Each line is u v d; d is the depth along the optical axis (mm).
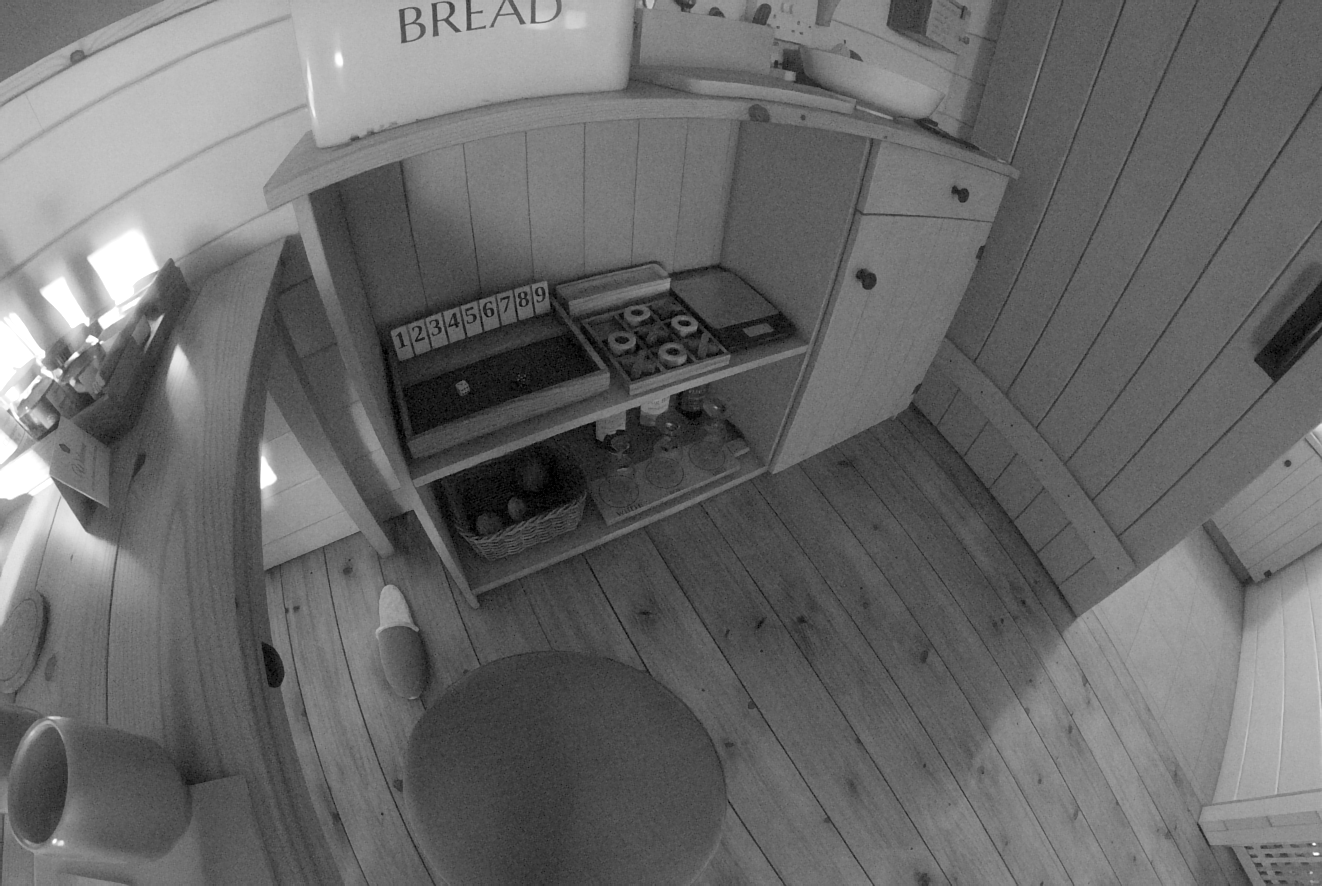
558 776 383
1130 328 619
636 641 962
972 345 1123
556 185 696
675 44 480
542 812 358
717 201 861
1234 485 427
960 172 616
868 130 467
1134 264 548
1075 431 866
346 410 821
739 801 754
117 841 67
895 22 576
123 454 262
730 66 535
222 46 252
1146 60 289
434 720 407
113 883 75
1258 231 252
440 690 864
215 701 167
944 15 501
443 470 647
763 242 840
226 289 430
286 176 251
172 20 186
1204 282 398
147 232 355
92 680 145
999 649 921
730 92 394
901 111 511
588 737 409
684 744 411
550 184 690
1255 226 253
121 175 273
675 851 339
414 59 262
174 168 326
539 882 311
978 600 1012
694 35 474
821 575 1065
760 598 1028
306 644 877
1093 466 830
